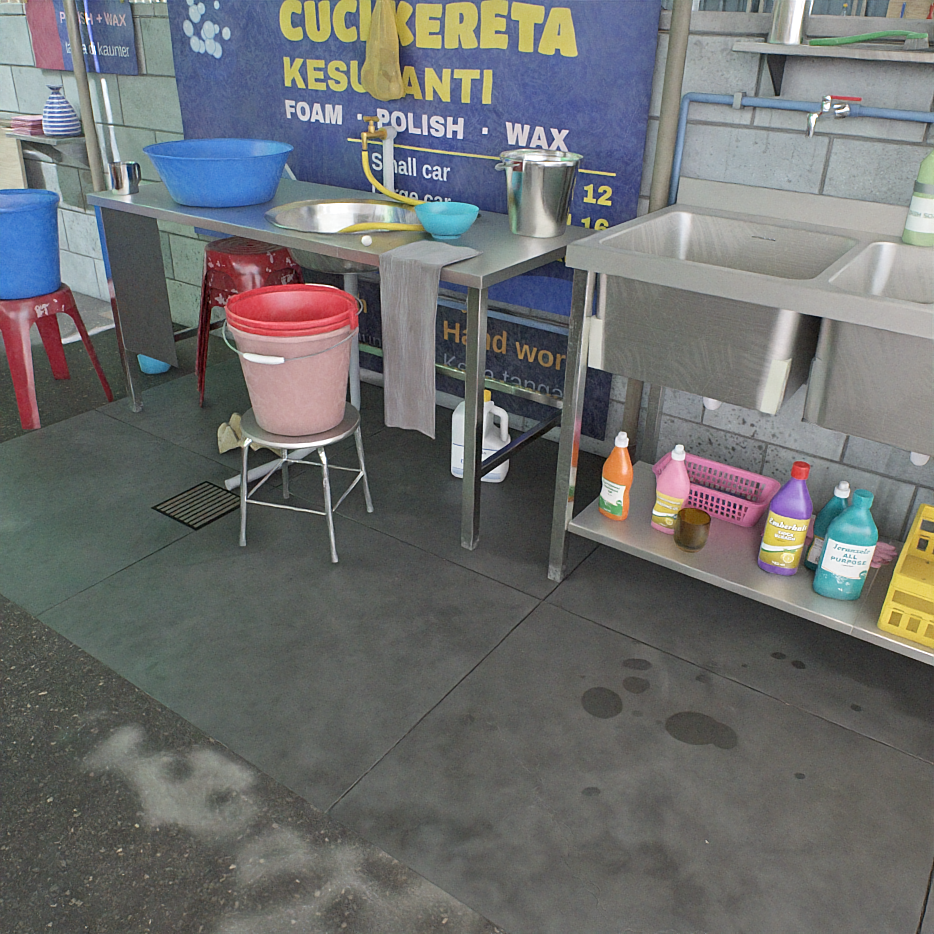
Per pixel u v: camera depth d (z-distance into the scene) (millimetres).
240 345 1938
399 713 1692
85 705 1685
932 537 1892
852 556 1722
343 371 2018
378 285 2969
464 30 2408
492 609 2001
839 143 1984
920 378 1461
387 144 2640
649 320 1717
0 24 3687
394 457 2677
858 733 1678
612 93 2234
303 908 1313
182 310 3709
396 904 1324
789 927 1303
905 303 1402
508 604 2020
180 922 1284
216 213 2363
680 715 1707
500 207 2566
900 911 1329
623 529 2007
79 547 2178
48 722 1640
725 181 2169
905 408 1497
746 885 1367
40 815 1448
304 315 2138
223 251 2668
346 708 1700
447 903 1329
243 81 2971
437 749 1611
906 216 1854
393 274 1974
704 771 1579
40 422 2838
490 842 1429
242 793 1506
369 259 2018
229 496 2430
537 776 1559
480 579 2107
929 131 1870
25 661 1792
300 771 1553
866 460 2237
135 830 1429
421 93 2565
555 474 2607
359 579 2092
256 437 2020
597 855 1412
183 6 2988
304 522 2319
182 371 3275
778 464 2384
